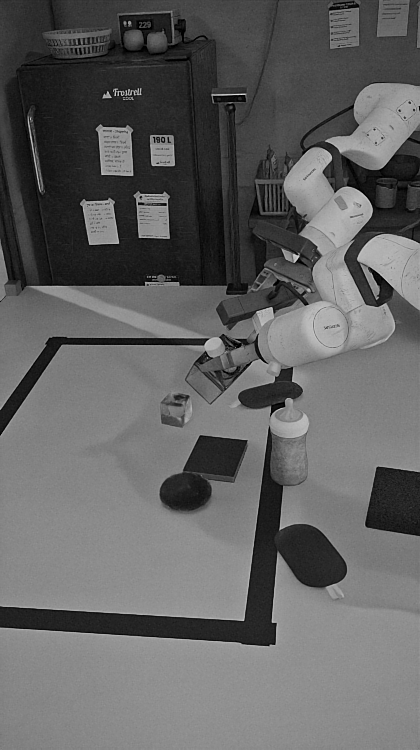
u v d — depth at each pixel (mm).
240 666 995
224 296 2096
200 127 2390
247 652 1015
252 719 925
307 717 923
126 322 1979
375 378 1647
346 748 884
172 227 2416
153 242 2452
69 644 1044
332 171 2908
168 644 1034
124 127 2277
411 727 904
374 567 1142
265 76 2769
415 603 1075
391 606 1072
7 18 2372
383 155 1333
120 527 1256
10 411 1609
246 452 1427
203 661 1006
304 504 1282
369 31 2645
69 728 928
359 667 984
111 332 1930
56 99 2265
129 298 2121
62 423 1555
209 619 1069
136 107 2242
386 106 1341
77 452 1458
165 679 984
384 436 1448
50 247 2514
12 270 2199
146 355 1805
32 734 924
